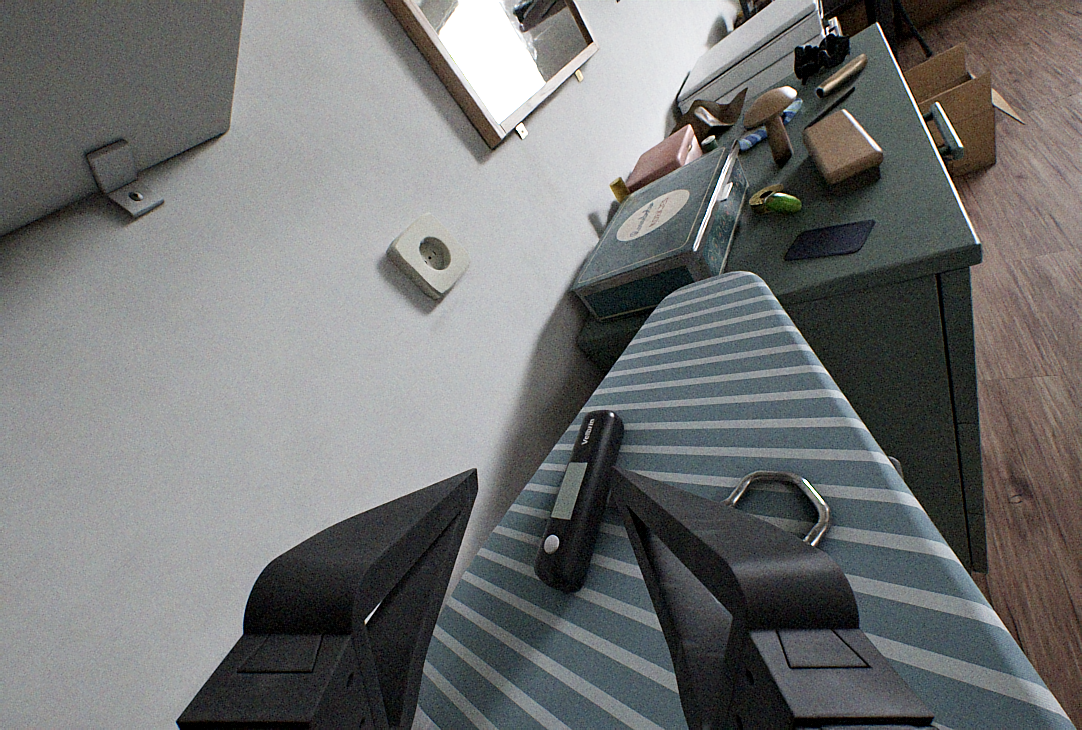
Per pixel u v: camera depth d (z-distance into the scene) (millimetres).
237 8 221
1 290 223
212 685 55
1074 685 552
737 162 532
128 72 200
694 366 308
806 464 205
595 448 277
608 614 218
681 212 478
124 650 236
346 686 60
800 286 371
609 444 282
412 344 406
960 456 461
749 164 619
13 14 144
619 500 130
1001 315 929
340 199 374
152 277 270
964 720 123
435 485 115
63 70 174
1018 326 892
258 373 306
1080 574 612
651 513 100
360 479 349
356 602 63
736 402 259
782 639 59
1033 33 1527
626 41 934
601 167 754
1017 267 979
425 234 417
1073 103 1197
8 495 215
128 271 262
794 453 212
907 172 382
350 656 61
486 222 509
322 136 370
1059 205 1016
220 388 288
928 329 354
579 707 196
